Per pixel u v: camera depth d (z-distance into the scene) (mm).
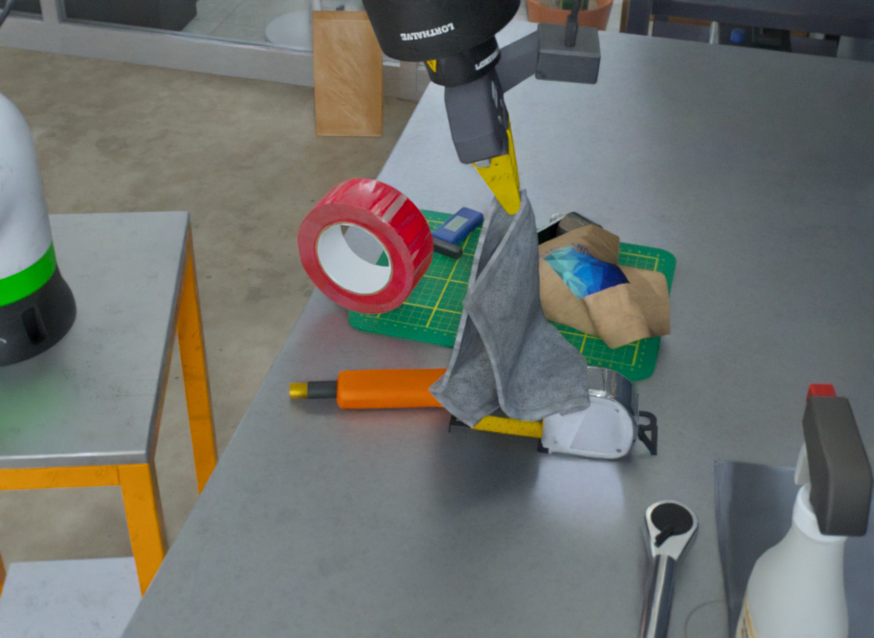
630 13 1896
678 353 1154
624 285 1129
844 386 1119
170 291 1319
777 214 1359
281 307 2688
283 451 1036
